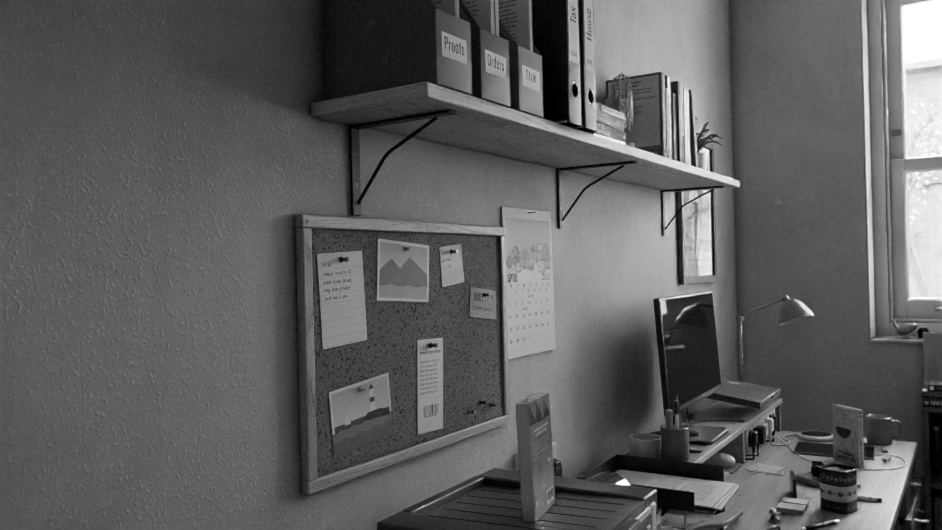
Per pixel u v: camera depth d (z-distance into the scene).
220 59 1.066
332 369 1.220
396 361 1.354
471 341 1.556
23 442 0.835
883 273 3.188
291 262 1.168
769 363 3.258
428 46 1.110
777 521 1.901
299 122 1.189
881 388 3.032
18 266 0.835
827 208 3.130
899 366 2.997
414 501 1.407
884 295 3.187
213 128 1.054
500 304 1.653
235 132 1.085
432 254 1.451
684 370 2.219
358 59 1.185
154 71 0.980
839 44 3.100
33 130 0.852
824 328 3.141
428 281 1.436
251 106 1.110
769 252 3.253
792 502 2.006
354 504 1.273
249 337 1.098
